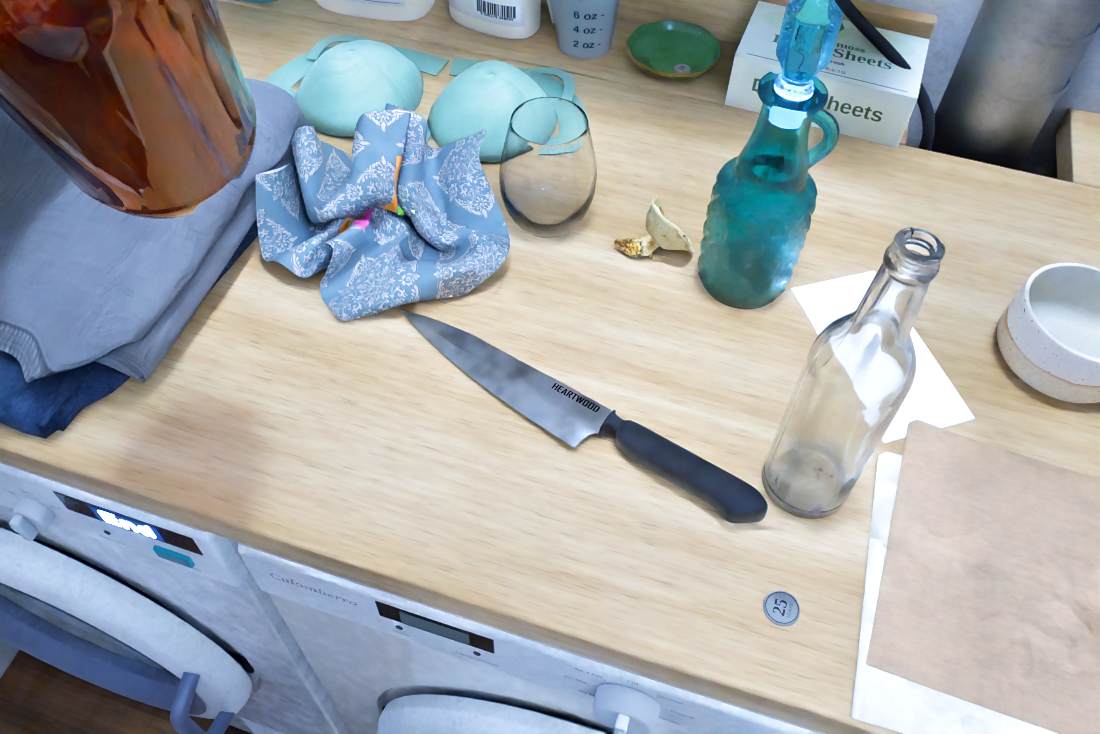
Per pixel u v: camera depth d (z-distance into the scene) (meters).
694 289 0.757
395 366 0.701
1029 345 0.673
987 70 0.830
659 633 0.576
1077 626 0.580
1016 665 0.564
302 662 0.953
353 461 0.648
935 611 0.584
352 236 0.728
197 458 0.647
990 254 0.790
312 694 1.016
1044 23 0.773
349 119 0.855
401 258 0.736
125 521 0.715
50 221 0.707
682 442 0.664
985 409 0.688
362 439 0.660
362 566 0.601
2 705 1.400
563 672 0.663
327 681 0.941
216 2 1.006
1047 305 0.736
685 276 0.765
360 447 0.656
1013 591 0.594
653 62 0.945
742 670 0.562
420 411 0.676
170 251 0.659
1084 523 0.625
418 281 0.711
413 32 0.977
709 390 0.693
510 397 0.677
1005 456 0.660
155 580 0.851
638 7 0.977
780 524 0.625
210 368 0.696
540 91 0.873
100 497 0.709
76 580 0.857
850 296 0.753
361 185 0.722
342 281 0.748
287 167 0.752
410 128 0.773
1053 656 0.567
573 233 0.794
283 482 0.637
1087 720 0.543
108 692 1.417
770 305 0.748
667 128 0.885
